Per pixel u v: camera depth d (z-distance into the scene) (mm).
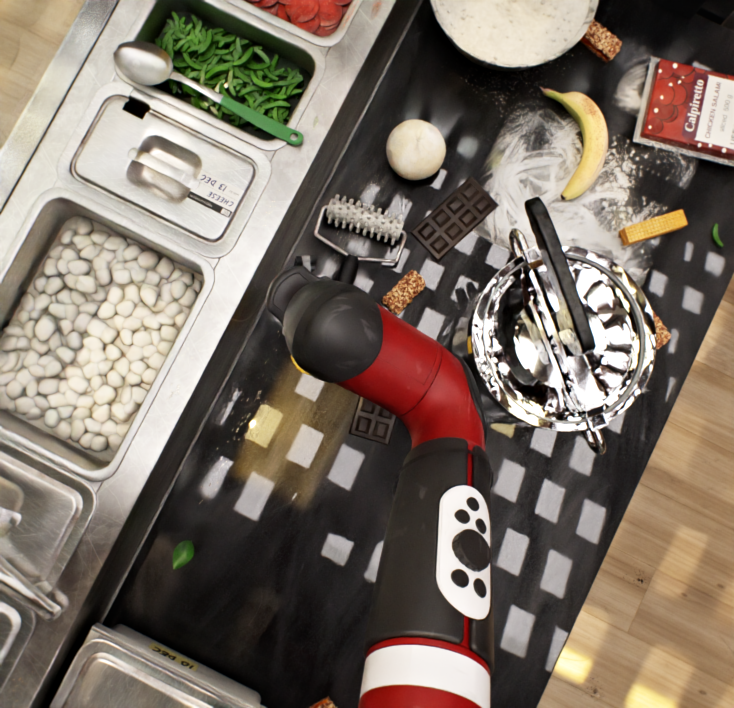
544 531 933
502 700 914
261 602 920
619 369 764
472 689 399
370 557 927
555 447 943
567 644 1767
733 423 1822
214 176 832
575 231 969
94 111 837
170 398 813
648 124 950
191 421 878
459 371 602
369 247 964
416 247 964
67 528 796
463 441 543
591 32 979
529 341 770
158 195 834
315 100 846
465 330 810
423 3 995
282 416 942
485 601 448
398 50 989
